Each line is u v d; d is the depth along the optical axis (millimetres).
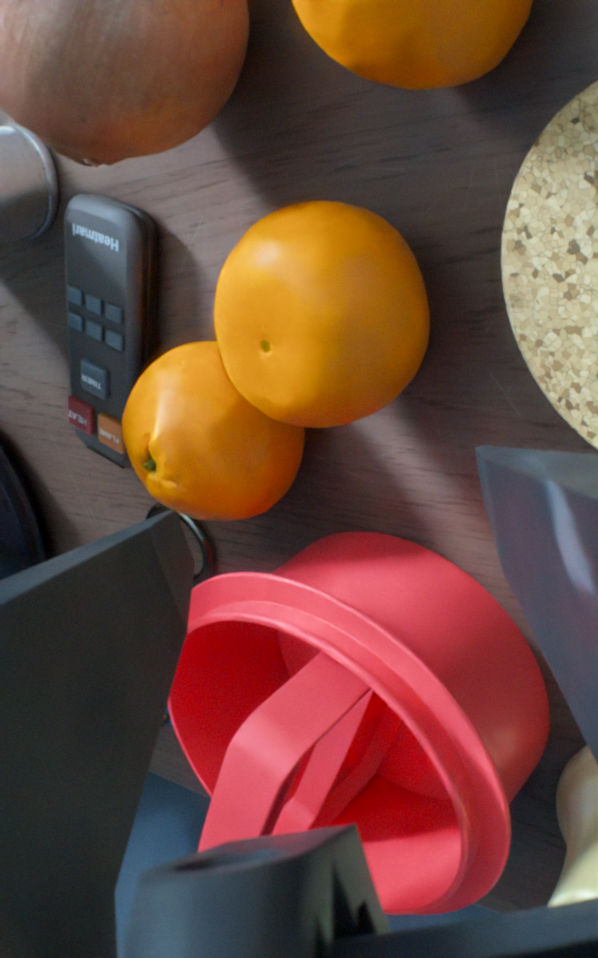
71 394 344
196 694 312
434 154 221
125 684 109
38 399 386
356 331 203
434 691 232
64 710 95
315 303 201
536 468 97
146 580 119
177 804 629
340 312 201
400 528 285
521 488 99
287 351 211
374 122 227
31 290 355
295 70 234
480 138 211
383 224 212
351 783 336
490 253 224
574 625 92
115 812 102
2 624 86
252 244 210
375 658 239
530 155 187
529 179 190
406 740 323
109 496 383
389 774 338
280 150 250
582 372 203
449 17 162
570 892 233
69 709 96
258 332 214
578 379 204
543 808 299
